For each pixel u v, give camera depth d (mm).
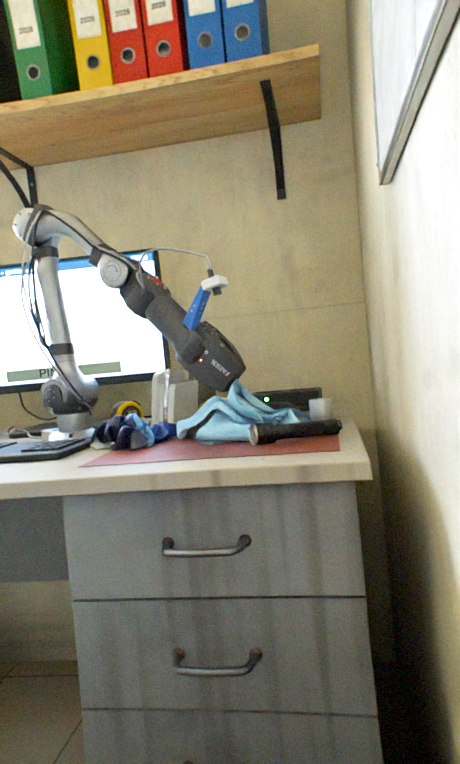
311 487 687
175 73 1131
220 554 668
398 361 839
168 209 1462
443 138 450
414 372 693
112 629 750
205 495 713
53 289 1071
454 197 428
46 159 1469
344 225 1383
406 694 1266
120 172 1478
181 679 737
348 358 1405
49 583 1608
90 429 1090
